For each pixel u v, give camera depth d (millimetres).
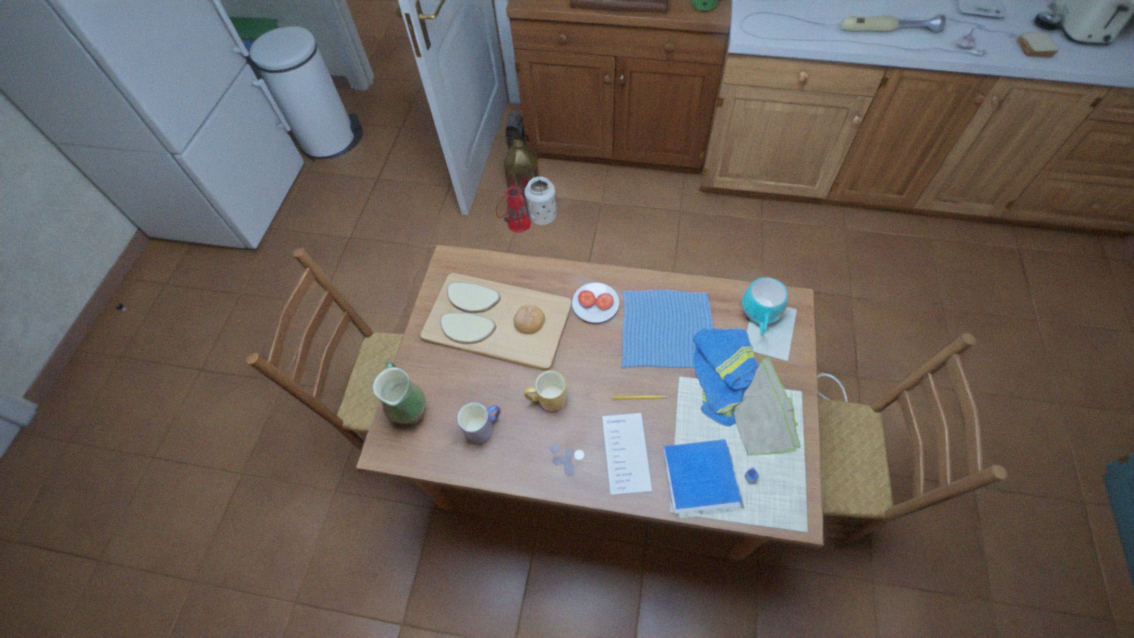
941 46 2187
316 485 2311
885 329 2590
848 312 2641
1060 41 2185
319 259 2892
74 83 2104
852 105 2397
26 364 2458
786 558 2118
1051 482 2223
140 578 2149
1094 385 2420
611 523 2203
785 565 2106
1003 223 2868
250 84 2691
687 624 2020
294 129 3107
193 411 2491
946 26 2249
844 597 2046
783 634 1994
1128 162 2394
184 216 2737
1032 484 2222
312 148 3195
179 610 2089
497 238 2923
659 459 1553
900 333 2577
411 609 2071
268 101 2829
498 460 1566
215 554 2187
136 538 2224
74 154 2469
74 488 2332
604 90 2687
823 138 2560
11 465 2390
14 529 2254
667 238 2890
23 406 2453
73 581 2149
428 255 2883
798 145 2615
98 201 2693
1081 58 2131
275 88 2873
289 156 3045
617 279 1854
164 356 2636
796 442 1557
